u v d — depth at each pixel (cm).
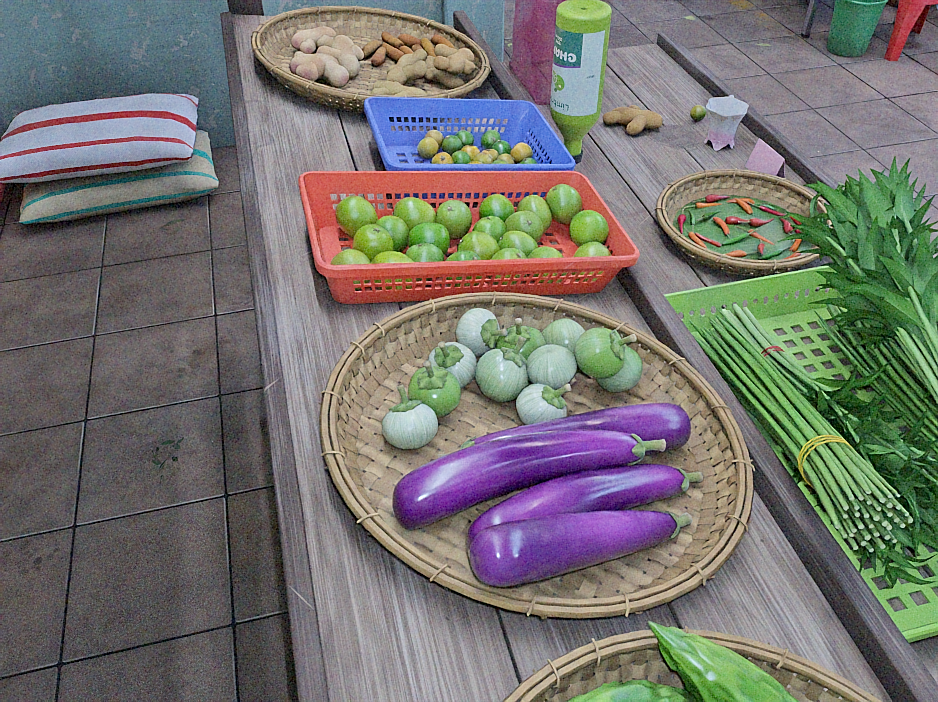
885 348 94.2
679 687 59.1
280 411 74.9
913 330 76.4
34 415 189.9
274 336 82.5
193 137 242.0
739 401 86.9
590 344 76.3
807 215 122.3
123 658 146.1
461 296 85.5
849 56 324.8
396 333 82.1
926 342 75.6
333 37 138.3
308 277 91.3
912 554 81.1
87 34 247.2
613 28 350.5
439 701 56.8
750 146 139.5
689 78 159.0
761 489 75.4
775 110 293.8
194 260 233.1
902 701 60.8
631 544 64.9
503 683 58.4
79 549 162.9
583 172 134.2
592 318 86.1
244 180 104.5
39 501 171.7
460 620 61.7
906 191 83.0
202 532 165.4
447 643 60.1
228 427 186.1
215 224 246.3
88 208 243.1
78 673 144.2
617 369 77.2
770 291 104.9
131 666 144.9
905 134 279.5
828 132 281.4
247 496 171.8
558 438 68.4
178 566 159.7
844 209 84.5
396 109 115.0
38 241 241.2
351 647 58.9
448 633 60.8
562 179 104.8
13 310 217.9
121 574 158.6
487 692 57.7
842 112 291.8
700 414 80.0
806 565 70.3
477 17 268.1
